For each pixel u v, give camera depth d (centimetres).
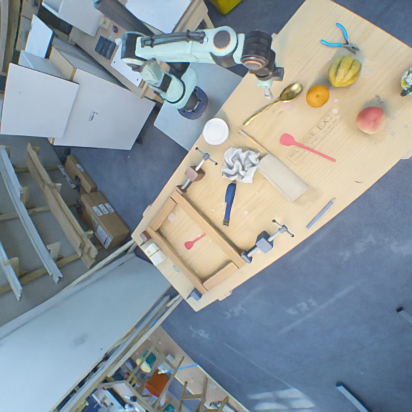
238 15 118.2
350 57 39.1
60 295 130.9
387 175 98.4
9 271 109.1
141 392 279.2
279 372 157.1
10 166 159.5
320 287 128.2
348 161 51.1
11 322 94.9
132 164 190.6
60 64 85.7
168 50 28.1
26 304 117.1
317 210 57.6
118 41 101.8
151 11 89.3
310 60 50.2
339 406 133.8
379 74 42.6
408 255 98.1
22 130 79.5
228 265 69.7
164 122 95.5
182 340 210.2
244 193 67.7
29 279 129.2
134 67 34.2
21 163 206.6
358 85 45.9
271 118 58.9
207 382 201.2
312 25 47.4
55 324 108.7
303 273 132.5
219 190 72.0
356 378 123.4
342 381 129.4
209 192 74.1
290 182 58.4
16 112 71.1
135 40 30.0
